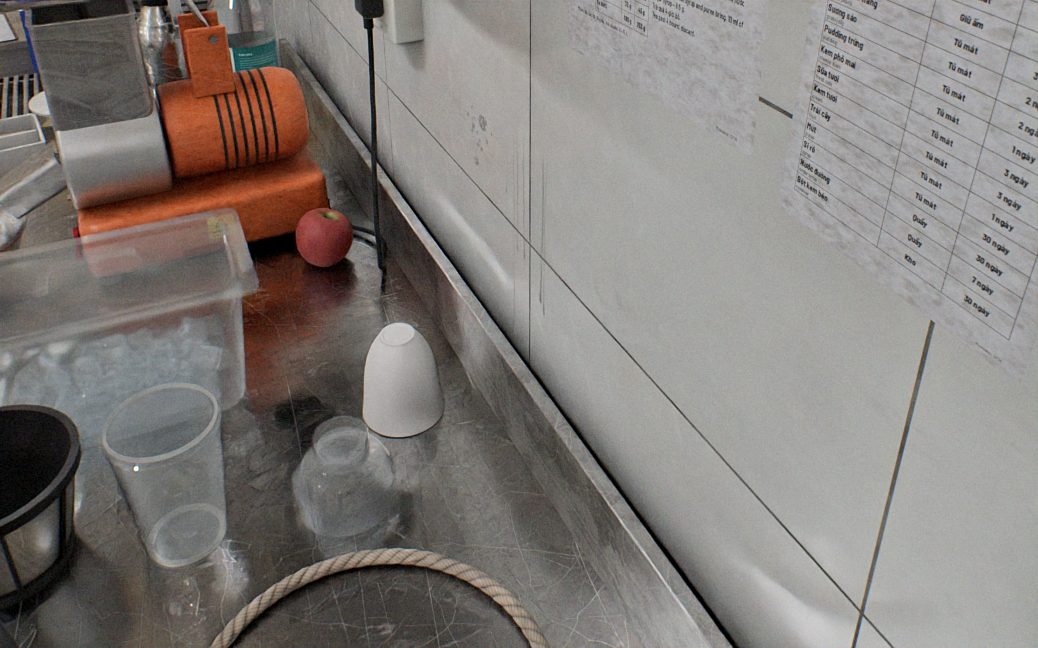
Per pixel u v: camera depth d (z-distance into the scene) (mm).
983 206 359
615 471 726
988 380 374
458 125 904
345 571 722
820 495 491
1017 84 335
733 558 587
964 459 394
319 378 925
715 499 593
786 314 487
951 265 379
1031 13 324
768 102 466
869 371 437
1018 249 348
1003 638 394
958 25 353
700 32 506
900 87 385
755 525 555
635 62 575
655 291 611
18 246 1052
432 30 919
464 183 922
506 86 774
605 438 731
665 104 553
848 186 425
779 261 483
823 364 467
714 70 501
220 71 1070
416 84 1004
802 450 498
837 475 474
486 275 916
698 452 601
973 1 345
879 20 388
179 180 1122
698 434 596
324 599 699
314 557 733
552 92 695
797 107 446
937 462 409
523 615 678
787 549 529
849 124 416
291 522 763
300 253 1096
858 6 397
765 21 455
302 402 893
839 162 427
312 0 1402
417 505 782
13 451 749
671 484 644
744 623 590
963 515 401
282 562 728
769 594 556
